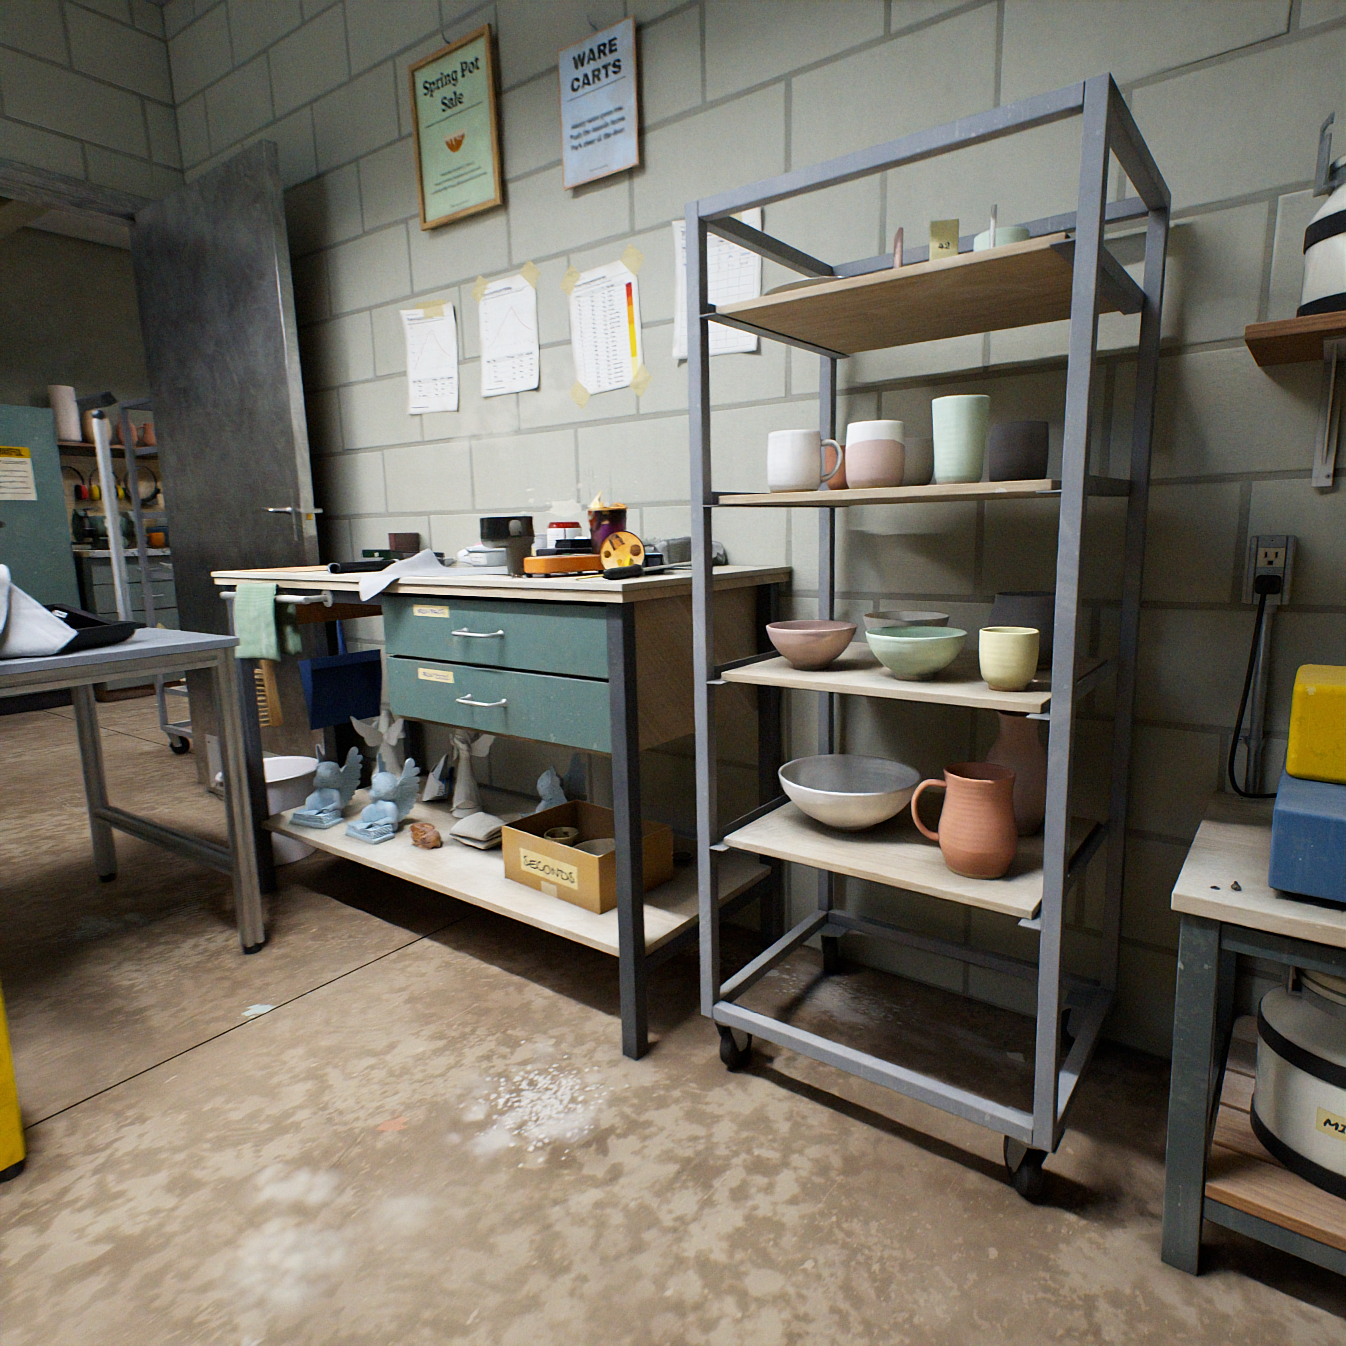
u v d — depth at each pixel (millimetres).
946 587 1632
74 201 2816
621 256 1968
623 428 2040
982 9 1460
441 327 2363
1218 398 1339
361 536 2729
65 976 1910
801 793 1395
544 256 2110
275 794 2455
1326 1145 1056
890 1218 1191
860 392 1679
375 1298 1091
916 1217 1192
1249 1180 1081
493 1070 1532
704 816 1423
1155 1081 1467
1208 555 1376
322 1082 1514
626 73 1864
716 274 1829
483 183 2164
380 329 2522
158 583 5200
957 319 1365
